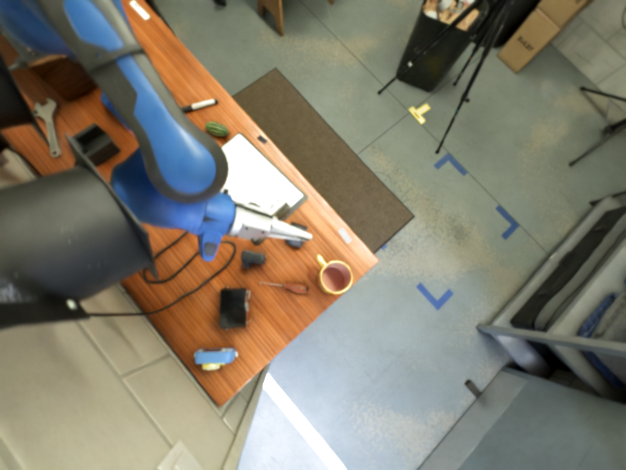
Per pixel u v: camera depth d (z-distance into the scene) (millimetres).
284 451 1516
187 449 519
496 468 1243
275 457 1506
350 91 2001
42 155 813
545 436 1202
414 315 1727
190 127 327
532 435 1246
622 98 1948
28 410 348
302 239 632
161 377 630
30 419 343
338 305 1696
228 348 742
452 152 1979
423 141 1975
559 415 1231
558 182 2012
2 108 336
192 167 333
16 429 323
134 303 773
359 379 1624
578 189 2016
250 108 1895
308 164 1853
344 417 1577
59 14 252
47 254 243
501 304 1792
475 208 1910
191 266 790
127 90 288
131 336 646
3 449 300
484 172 1972
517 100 2121
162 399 578
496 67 2164
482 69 2148
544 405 1317
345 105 1974
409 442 1582
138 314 637
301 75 1989
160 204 413
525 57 2050
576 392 1258
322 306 802
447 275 1797
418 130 1989
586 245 1701
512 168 1999
